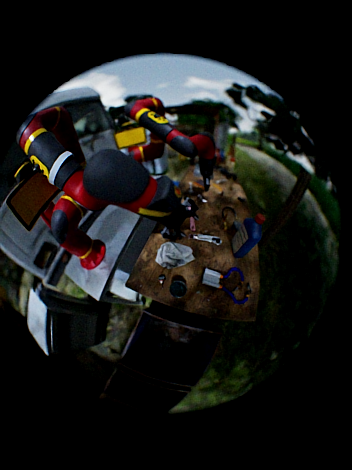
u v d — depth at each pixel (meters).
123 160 0.127
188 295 0.378
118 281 1.038
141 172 0.151
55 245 0.822
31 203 0.163
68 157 0.146
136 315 0.978
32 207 0.170
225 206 0.658
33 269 0.512
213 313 0.317
